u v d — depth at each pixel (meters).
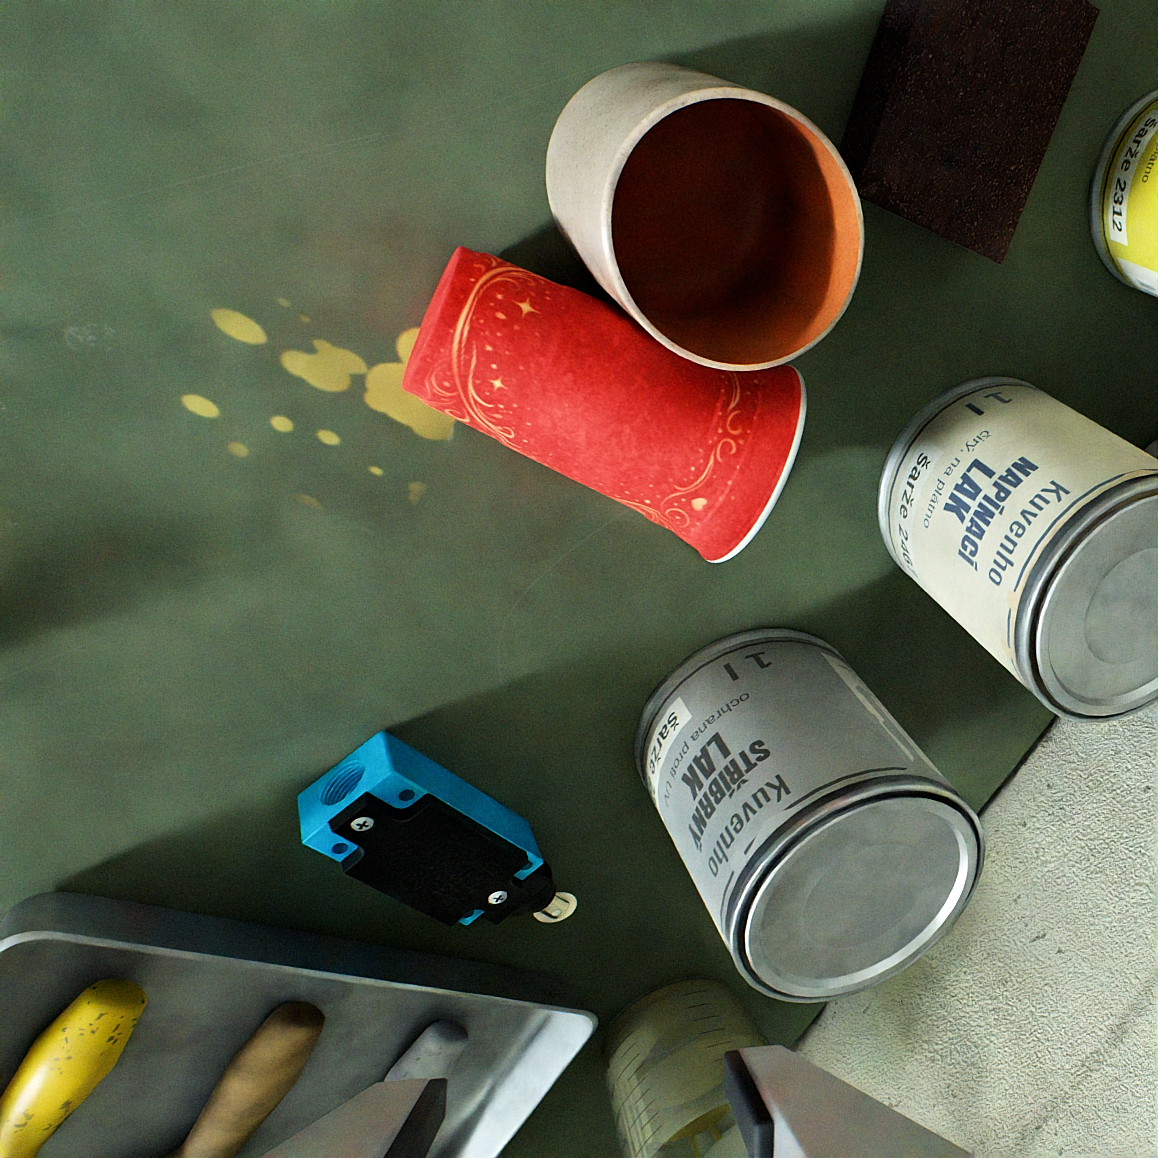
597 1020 0.500
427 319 0.331
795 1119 0.105
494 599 0.405
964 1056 0.585
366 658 0.390
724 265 0.389
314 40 0.297
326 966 0.412
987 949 0.604
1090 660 0.426
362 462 0.357
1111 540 0.398
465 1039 0.478
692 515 0.365
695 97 0.288
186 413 0.323
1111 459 0.409
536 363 0.322
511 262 0.351
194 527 0.339
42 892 0.369
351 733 0.401
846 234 0.340
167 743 0.367
